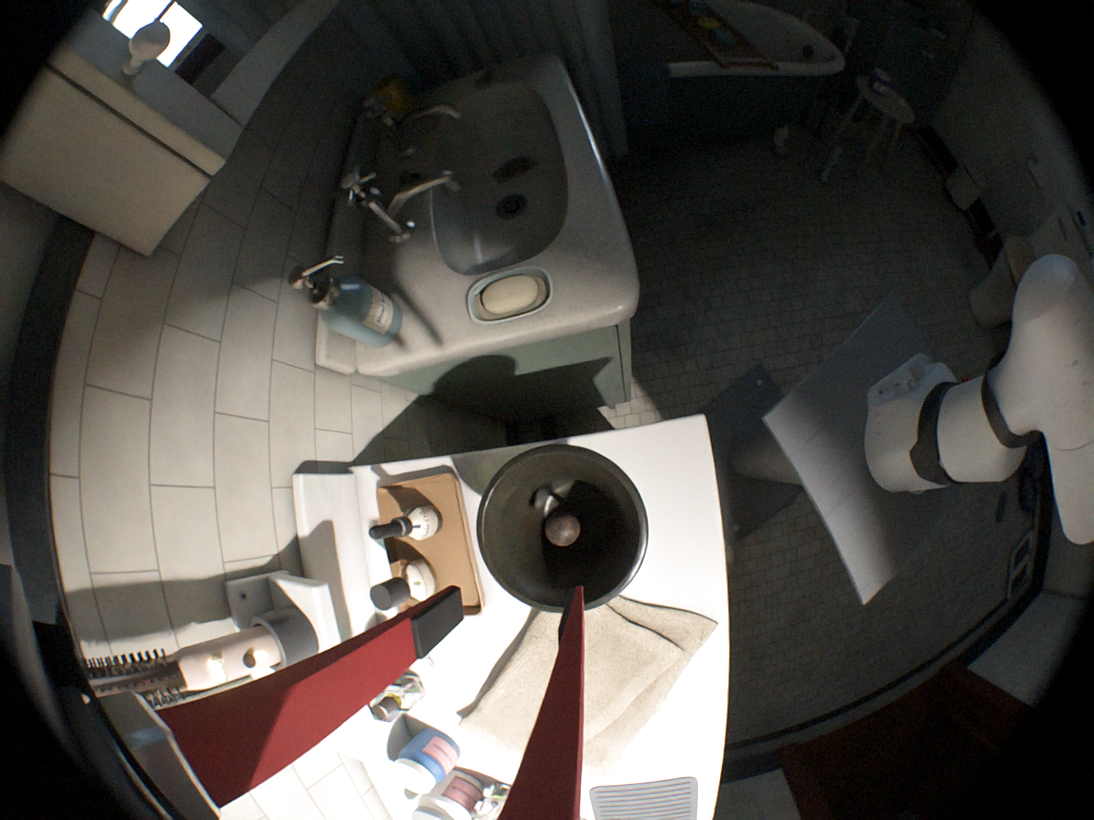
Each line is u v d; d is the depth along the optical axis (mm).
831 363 391
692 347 1192
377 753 227
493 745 320
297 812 138
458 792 282
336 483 407
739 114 959
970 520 696
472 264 612
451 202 595
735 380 1133
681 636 310
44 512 66
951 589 661
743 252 1196
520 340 453
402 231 501
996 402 130
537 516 324
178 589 180
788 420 398
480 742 336
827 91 1157
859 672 747
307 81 395
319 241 462
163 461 204
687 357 1191
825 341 1059
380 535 306
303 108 400
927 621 677
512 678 332
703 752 265
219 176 269
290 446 372
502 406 919
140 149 97
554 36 601
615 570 238
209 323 275
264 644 199
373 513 432
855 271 1052
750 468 890
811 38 692
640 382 1219
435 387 657
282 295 386
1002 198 511
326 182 476
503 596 371
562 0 493
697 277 1228
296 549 340
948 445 202
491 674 355
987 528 635
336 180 502
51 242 73
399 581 328
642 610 327
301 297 421
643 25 1011
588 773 289
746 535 1021
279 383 370
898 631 730
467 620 376
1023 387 90
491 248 635
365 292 398
